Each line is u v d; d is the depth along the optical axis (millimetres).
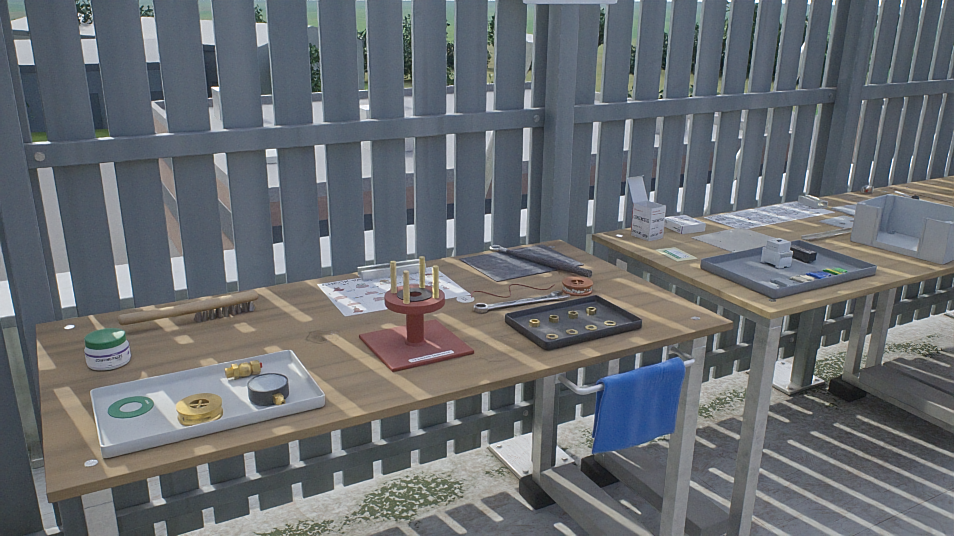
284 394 1321
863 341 2963
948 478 2536
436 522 2297
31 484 1854
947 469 2584
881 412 2928
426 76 2024
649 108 2368
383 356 1481
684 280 1952
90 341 1415
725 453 2657
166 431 1232
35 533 1884
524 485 2383
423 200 2128
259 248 1948
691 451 1787
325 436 2202
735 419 2868
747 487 1934
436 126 2047
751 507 1968
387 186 2064
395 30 1948
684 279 1951
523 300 1754
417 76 2012
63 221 1718
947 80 3029
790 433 2782
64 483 1108
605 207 2440
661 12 2320
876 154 3017
